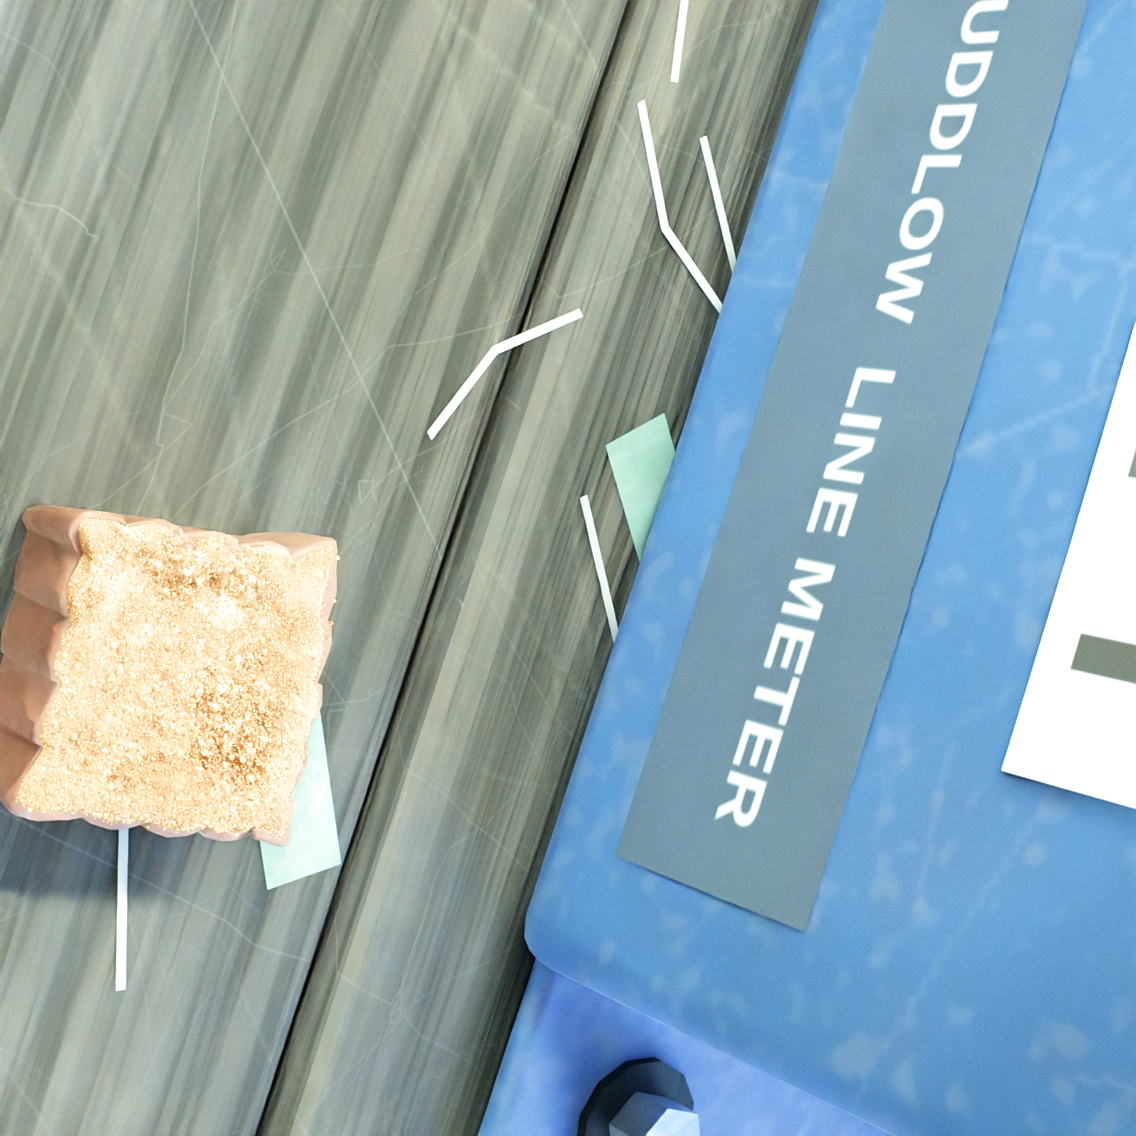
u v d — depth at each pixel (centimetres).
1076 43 20.7
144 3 19.5
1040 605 19.1
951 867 19.0
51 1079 20.5
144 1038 21.1
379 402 21.7
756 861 20.8
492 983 23.6
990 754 19.0
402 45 21.2
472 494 22.9
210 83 20.0
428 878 22.9
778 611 21.6
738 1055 20.6
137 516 20.2
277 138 20.5
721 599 22.3
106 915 20.6
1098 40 20.5
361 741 22.1
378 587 22.0
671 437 24.1
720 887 21.1
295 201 20.8
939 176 21.6
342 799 22.1
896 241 21.8
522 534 23.0
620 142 23.1
